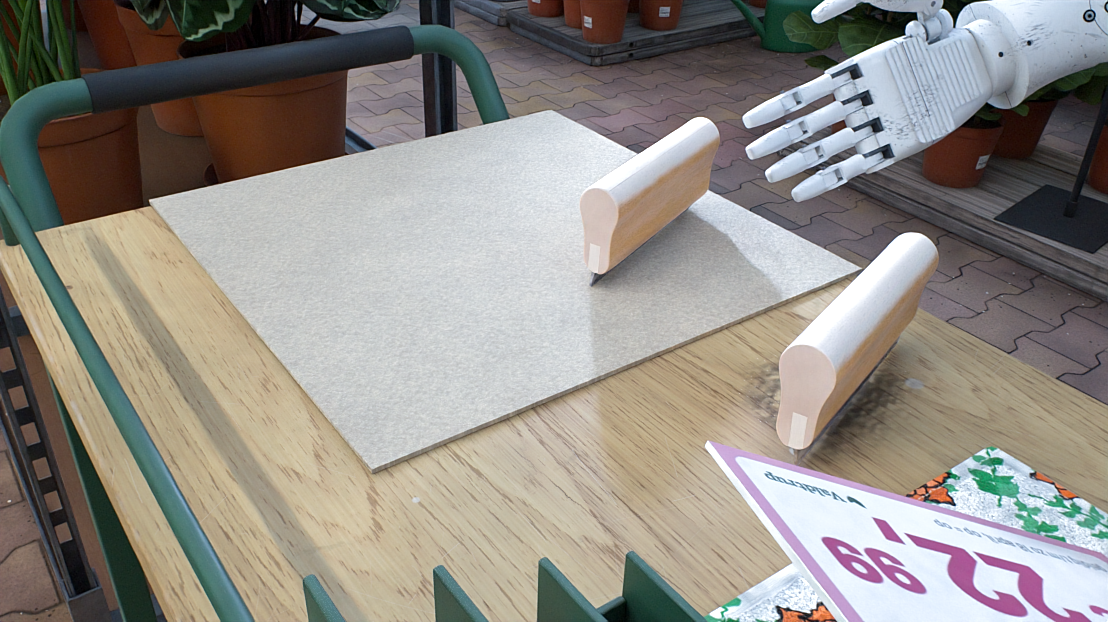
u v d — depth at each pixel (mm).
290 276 634
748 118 647
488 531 446
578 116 3407
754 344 585
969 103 669
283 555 429
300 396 529
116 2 1370
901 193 2795
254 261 649
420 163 798
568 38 3938
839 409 524
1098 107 3640
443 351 564
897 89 663
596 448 498
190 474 473
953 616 301
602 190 591
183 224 693
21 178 706
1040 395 549
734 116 3450
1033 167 2904
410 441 494
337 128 1233
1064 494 472
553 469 483
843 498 365
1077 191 2558
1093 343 2233
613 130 3300
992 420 528
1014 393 550
